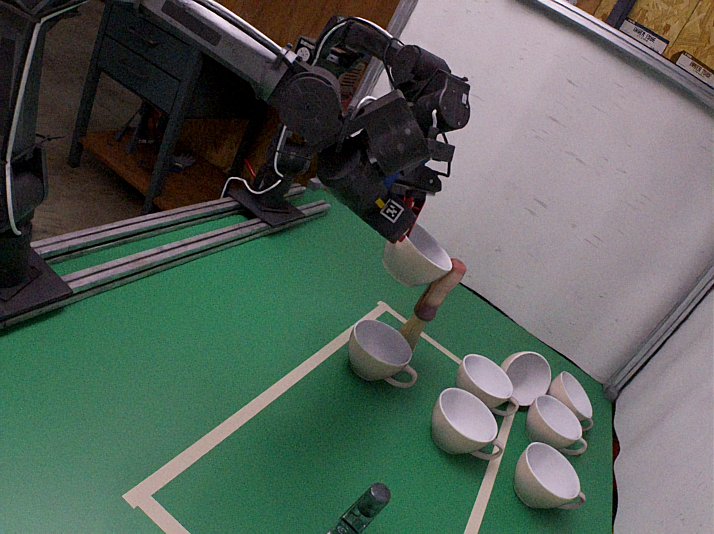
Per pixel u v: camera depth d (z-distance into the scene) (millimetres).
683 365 942
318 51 896
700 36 1547
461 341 1075
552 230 1201
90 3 5277
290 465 610
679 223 1058
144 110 2286
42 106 2664
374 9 2039
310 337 846
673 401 909
